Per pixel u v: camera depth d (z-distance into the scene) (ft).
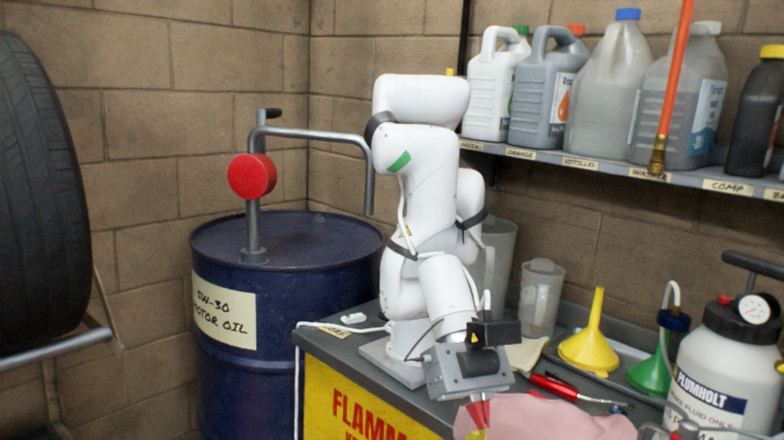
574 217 4.333
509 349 3.991
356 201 6.150
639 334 4.055
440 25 4.948
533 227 4.608
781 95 2.923
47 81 2.921
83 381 5.233
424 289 2.792
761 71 3.022
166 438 6.075
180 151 5.424
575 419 3.127
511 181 4.687
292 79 6.219
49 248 2.799
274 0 5.815
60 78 4.506
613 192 4.082
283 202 6.544
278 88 6.108
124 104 4.927
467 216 3.285
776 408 2.655
